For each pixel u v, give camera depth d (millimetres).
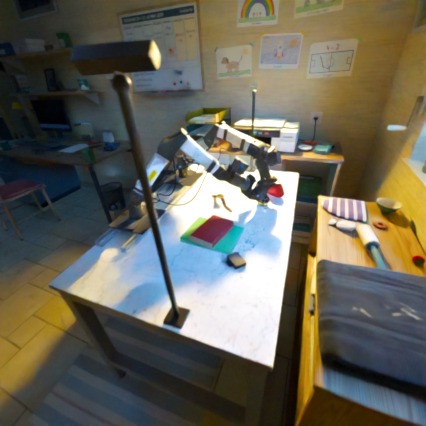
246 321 630
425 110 971
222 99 1948
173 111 2183
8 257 2066
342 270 643
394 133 1281
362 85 1539
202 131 1802
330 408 498
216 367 1206
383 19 1342
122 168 2857
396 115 1299
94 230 2363
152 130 2389
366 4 1337
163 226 1044
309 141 1795
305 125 1805
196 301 694
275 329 606
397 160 1175
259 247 889
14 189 2211
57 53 2173
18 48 2238
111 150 2229
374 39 1402
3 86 3985
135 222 1002
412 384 419
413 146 1022
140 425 1024
